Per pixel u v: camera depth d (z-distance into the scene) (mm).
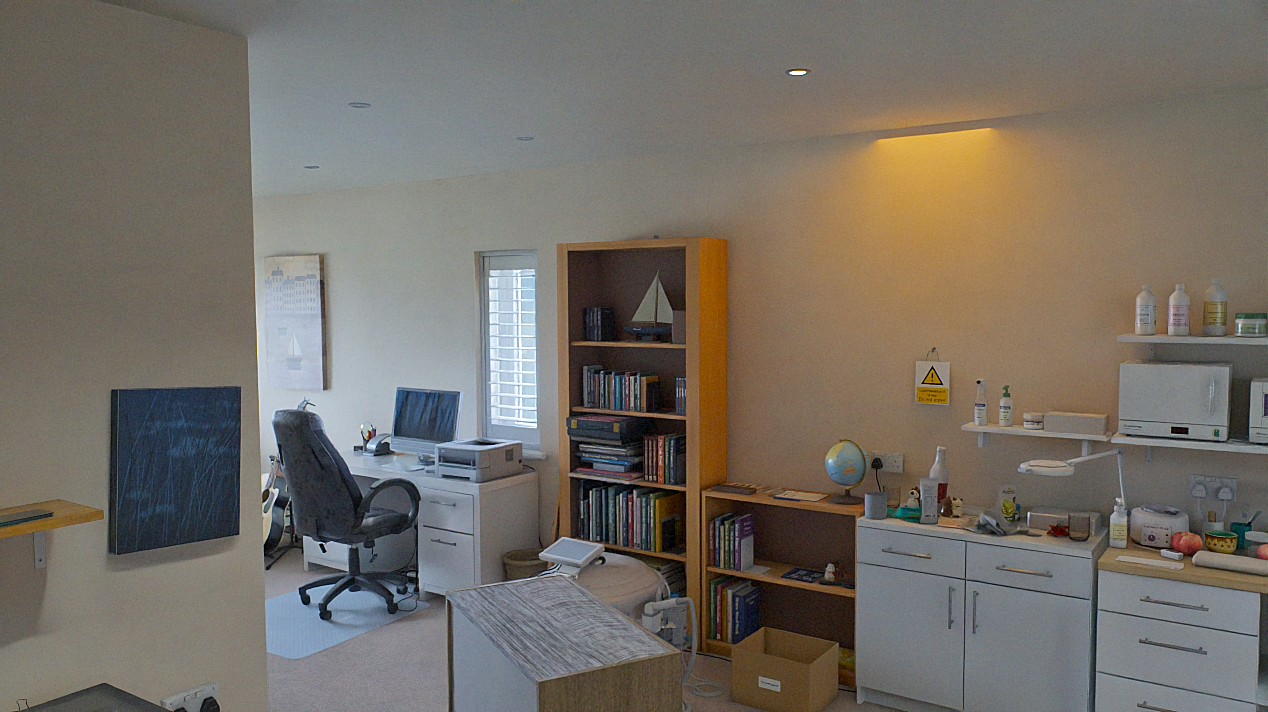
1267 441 3231
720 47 2812
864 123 4066
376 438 6106
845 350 4393
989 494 4055
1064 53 2905
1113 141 3709
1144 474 3711
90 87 2333
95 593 2380
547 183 5361
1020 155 3908
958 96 3525
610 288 5114
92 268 2350
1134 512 3530
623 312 5073
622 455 4835
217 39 2602
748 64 3020
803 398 4528
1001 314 3986
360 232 6306
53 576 2297
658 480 4717
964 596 3705
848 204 4346
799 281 4507
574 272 4984
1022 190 3911
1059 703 3524
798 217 4491
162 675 2530
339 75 3136
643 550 4782
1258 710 3494
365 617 5112
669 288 4897
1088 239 3779
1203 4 2421
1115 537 3466
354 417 6448
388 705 4011
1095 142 3745
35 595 2265
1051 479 3909
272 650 4639
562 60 2955
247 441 2716
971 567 3682
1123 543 3460
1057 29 2642
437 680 4270
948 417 4137
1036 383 3921
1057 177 3832
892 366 4269
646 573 4358
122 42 2393
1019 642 3595
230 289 2658
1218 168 3514
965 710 3727
